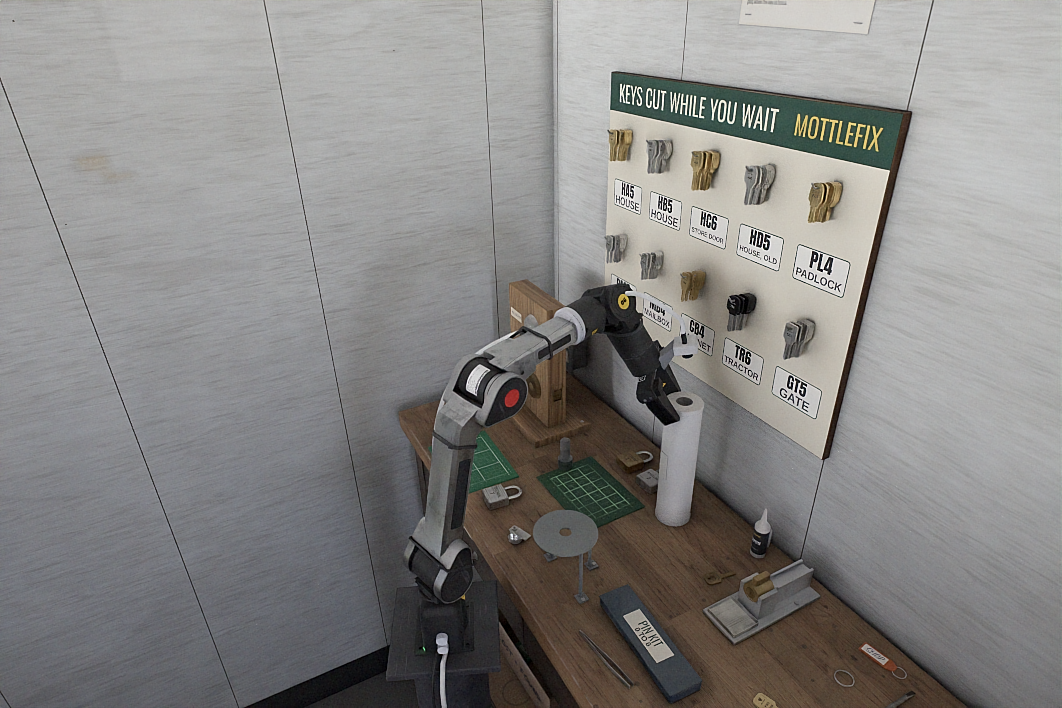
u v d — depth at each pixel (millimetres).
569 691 1027
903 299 836
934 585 899
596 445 1418
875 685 917
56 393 1234
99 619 1466
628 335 1026
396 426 1623
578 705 1006
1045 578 764
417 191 1399
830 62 845
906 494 903
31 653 1424
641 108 1176
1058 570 749
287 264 1335
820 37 849
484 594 1079
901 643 973
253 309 1341
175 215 1204
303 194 1293
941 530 869
